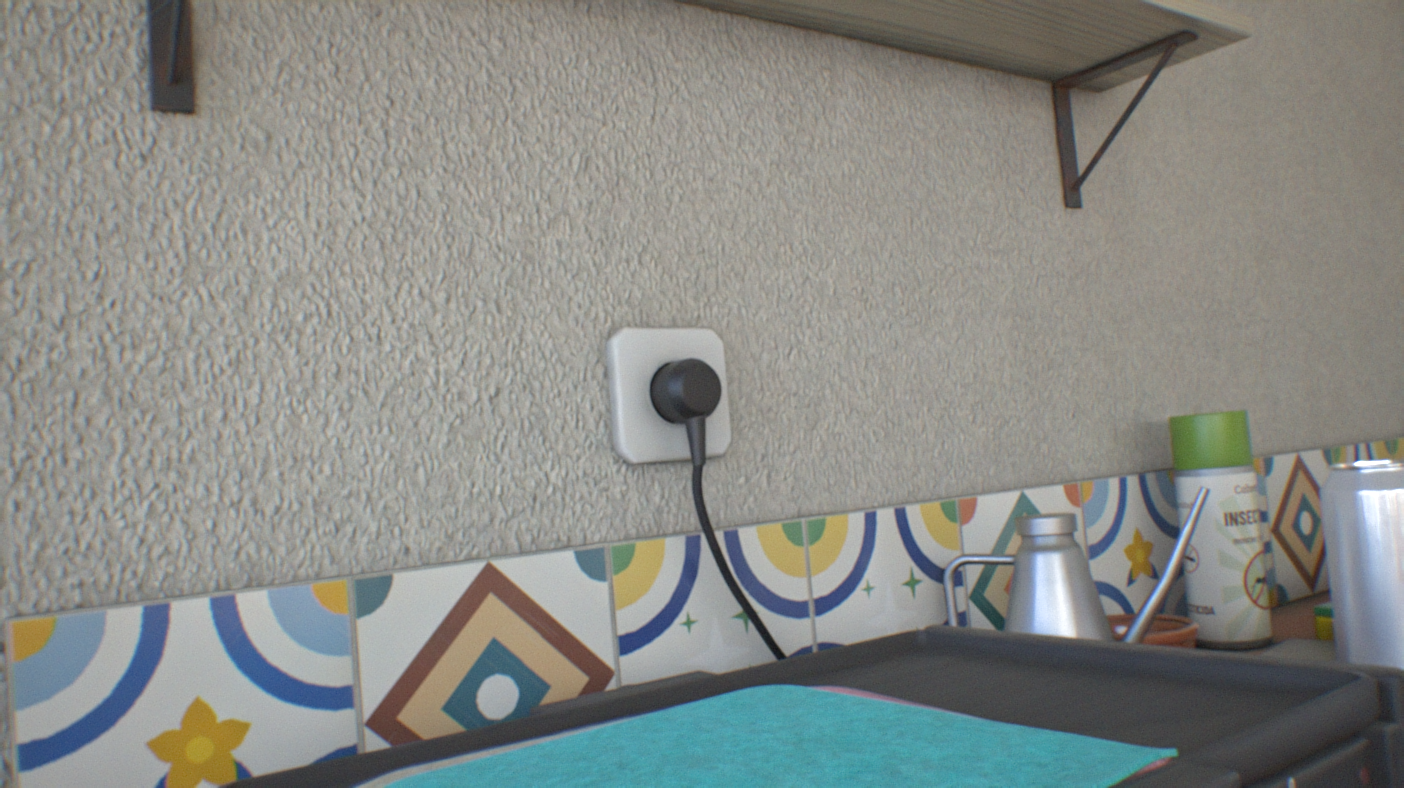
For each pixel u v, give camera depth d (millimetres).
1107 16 797
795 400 739
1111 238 973
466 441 599
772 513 718
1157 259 1013
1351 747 415
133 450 502
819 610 722
